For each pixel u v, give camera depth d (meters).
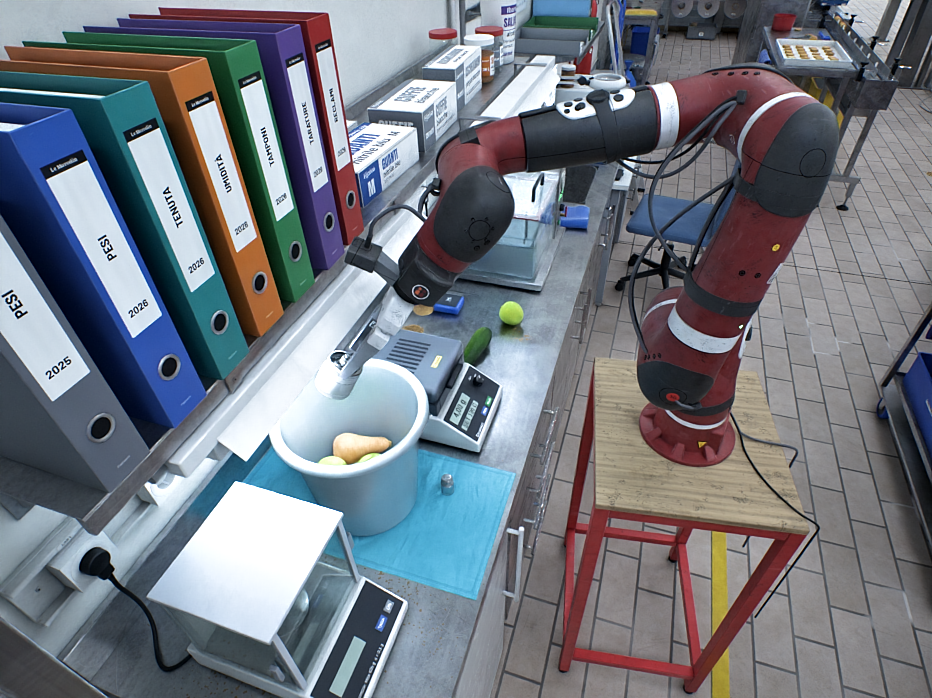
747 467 1.178
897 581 1.912
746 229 0.701
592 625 1.829
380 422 1.185
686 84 0.750
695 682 1.603
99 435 0.509
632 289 0.897
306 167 0.731
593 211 2.142
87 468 0.510
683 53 7.586
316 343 0.805
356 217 0.893
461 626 0.965
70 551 0.801
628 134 0.756
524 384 1.421
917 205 4.022
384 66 1.497
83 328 0.525
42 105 0.468
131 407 0.597
